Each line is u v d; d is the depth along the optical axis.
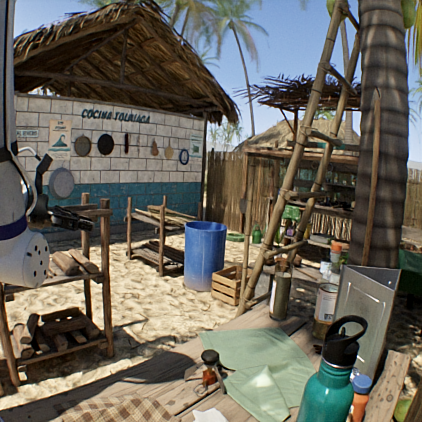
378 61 1.129
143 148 5.683
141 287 3.278
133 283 3.356
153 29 5.109
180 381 0.634
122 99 8.334
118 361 1.959
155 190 6.039
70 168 4.674
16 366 1.473
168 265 3.658
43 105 4.143
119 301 2.883
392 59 1.091
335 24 1.187
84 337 1.834
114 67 6.692
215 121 7.023
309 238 4.697
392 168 1.161
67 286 3.051
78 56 6.606
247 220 2.709
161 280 3.518
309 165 4.932
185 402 0.568
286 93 4.088
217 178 6.669
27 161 4.108
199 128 6.661
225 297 3.039
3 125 0.397
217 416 0.507
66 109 4.445
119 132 5.255
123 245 4.798
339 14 1.168
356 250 1.313
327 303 0.800
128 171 5.519
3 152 0.416
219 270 3.342
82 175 4.855
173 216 4.086
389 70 1.108
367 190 1.245
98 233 5.170
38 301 2.613
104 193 5.219
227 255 4.705
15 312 2.313
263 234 5.891
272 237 1.548
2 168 0.427
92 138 4.885
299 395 0.587
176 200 6.477
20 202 0.482
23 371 1.488
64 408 0.488
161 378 0.638
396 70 1.098
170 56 5.806
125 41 5.008
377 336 0.557
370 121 1.206
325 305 0.804
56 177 4.377
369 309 0.590
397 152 1.146
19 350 1.558
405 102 1.122
